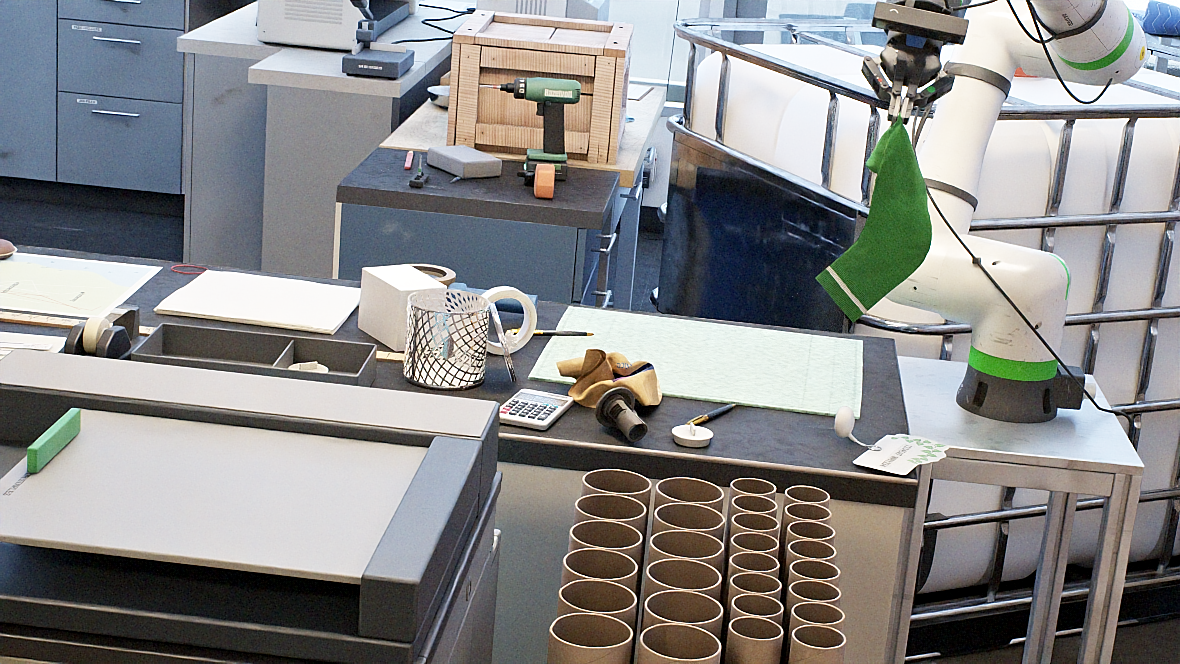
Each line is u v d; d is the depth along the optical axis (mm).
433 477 1879
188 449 1936
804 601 2031
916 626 4087
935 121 3130
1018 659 4198
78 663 1696
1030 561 4241
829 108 3966
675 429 2647
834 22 4776
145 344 2711
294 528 1770
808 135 4087
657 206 7550
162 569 1769
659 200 7542
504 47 4557
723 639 2128
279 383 2098
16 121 7095
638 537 2163
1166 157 4090
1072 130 3894
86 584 1726
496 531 2244
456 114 4603
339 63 5277
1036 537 4215
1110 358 4155
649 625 1970
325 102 5105
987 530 4143
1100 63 2978
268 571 1690
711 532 2191
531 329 2952
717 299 4377
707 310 4419
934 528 4026
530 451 2613
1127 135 3962
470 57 4554
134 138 7068
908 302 3090
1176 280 4174
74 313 2965
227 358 2798
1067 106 3852
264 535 1750
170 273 3215
